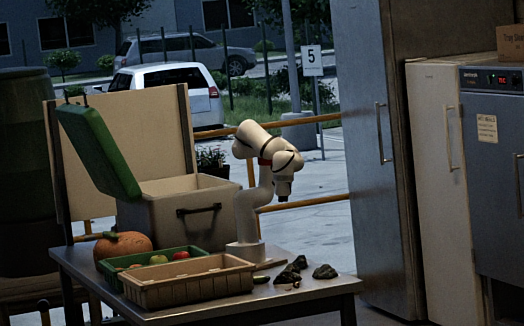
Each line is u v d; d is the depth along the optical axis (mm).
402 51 7611
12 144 7448
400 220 7705
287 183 5174
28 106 7461
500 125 6621
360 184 8163
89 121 5621
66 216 6416
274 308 4934
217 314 4825
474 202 6993
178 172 6601
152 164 6556
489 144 6753
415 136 7565
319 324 8117
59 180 6391
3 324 7446
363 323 8027
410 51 7627
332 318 8229
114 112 6474
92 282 5526
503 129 6599
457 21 7701
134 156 6524
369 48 7750
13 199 7505
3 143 7448
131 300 5073
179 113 6575
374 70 7729
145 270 5138
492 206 6817
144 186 6309
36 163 7493
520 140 6460
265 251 5461
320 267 5116
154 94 6527
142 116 6519
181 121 6562
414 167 7635
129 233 5691
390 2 7562
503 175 6665
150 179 6560
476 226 7011
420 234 7692
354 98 8059
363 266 8305
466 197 7103
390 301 7992
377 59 7669
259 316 4918
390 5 7565
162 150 6565
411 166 7694
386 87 7611
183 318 4786
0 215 7557
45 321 3850
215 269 5151
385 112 7670
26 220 7579
